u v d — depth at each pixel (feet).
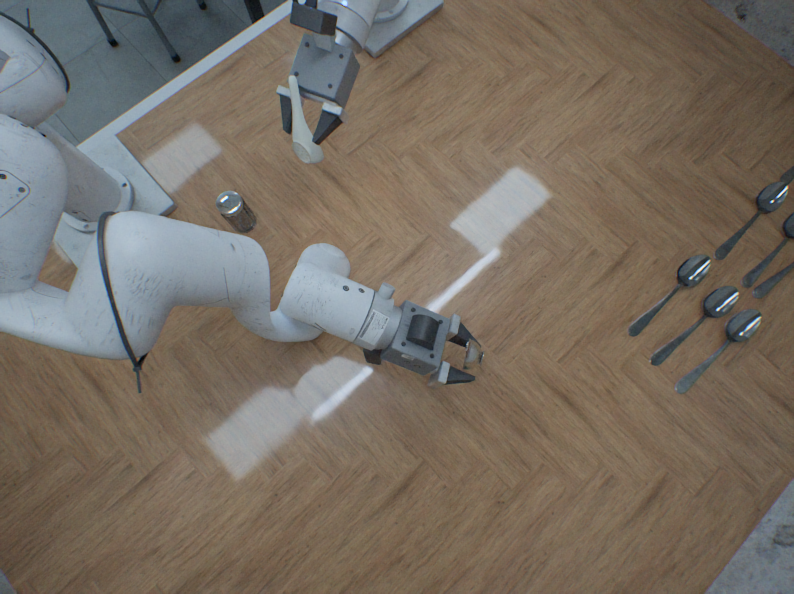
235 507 2.220
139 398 2.348
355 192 2.671
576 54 2.951
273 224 2.611
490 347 2.444
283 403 2.352
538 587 2.149
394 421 2.337
